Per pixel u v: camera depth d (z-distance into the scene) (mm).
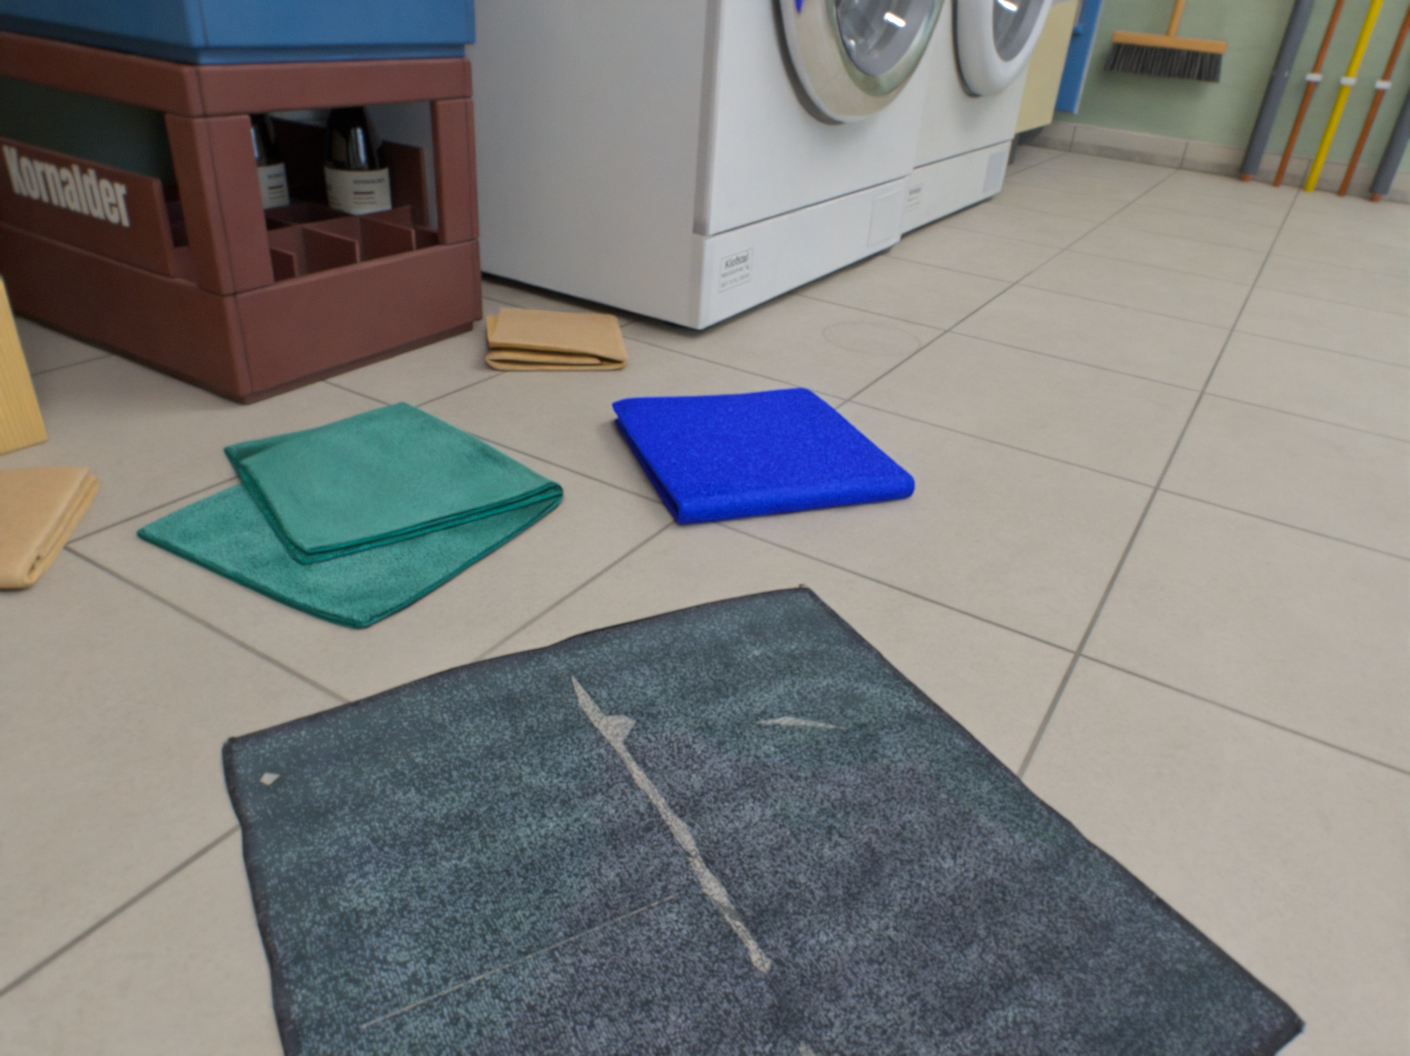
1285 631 675
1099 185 2304
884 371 1066
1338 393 1127
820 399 921
